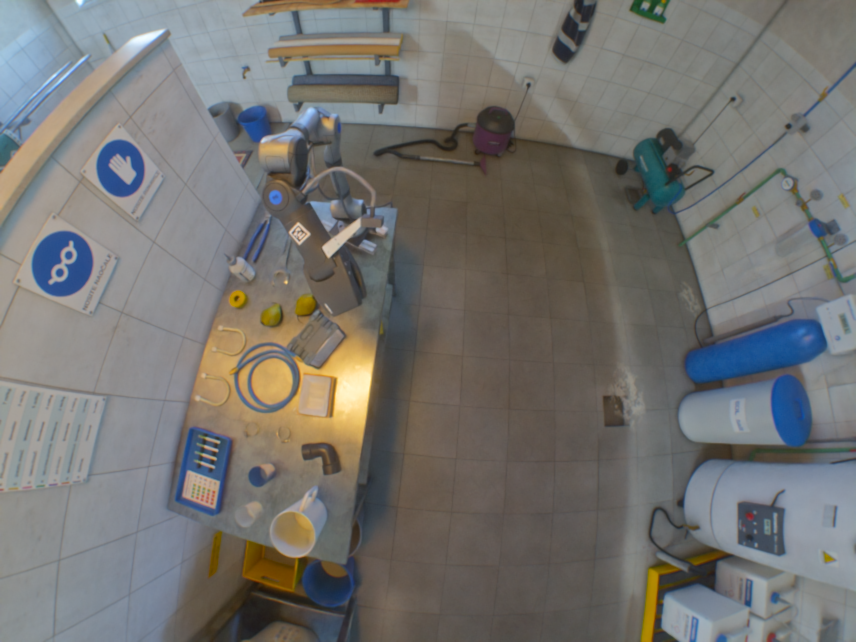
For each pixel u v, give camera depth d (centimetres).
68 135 37.9
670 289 192.9
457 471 144.6
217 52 204.0
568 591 110.2
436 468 145.5
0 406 27.0
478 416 158.1
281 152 44.1
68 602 27.7
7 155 116.1
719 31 130.4
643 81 184.4
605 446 146.9
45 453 33.8
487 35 182.4
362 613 108.5
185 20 175.1
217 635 67.1
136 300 60.4
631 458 142.3
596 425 152.9
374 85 206.4
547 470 143.0
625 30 155.2
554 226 217.3
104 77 43.3
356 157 248.7
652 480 134.8
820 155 94.7
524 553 122.6
